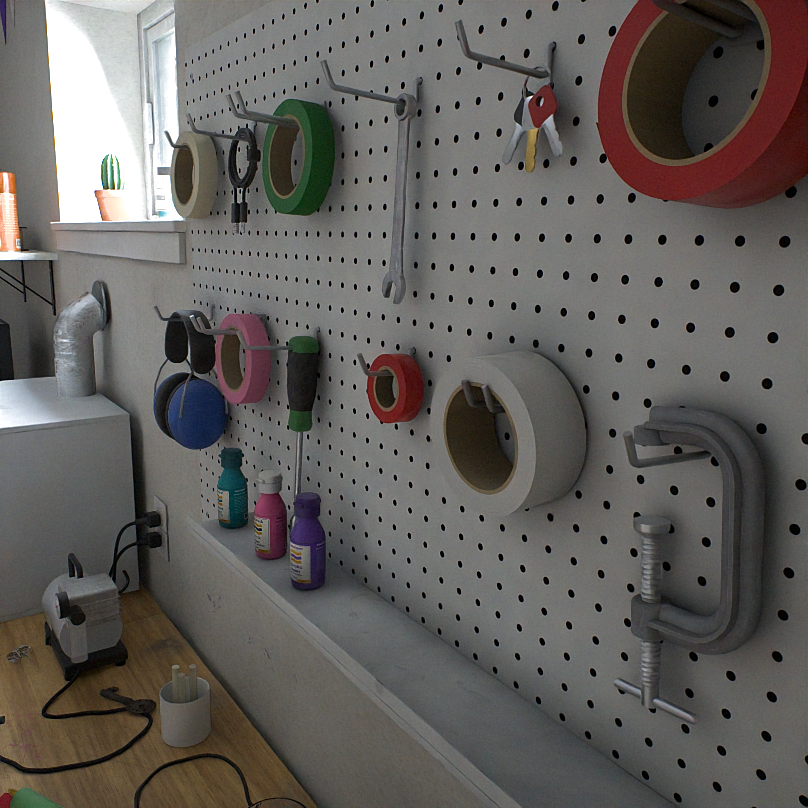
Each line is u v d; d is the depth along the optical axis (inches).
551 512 22.17
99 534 58.69
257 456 39.39
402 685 24.57
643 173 15.60
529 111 20.32
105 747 42.53
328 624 28.33
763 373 16.42
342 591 30.99
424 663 25.87
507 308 22.80
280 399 36.41
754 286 16.39
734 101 16.32
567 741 21.99
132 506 59.78
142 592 60.92
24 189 90.09
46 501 55.99
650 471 19.13
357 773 35.78
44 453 55.29
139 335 57.54
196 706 42.44
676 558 18.77
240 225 38.11
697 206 17.30
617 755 21.05
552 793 19.91
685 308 17.83
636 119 15.98
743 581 16.42
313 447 34.11
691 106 17.16
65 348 62.48
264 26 33.75
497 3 21.81
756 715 17.42
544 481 20.13
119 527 59.49
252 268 37.47
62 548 57.28
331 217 30.71
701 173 14.53
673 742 19.43
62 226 71.44
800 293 15.59
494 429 23.66
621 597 20.34
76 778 40.08
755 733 17.49
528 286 21.98
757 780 17.57
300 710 40.39
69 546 57.55
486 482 22.16
